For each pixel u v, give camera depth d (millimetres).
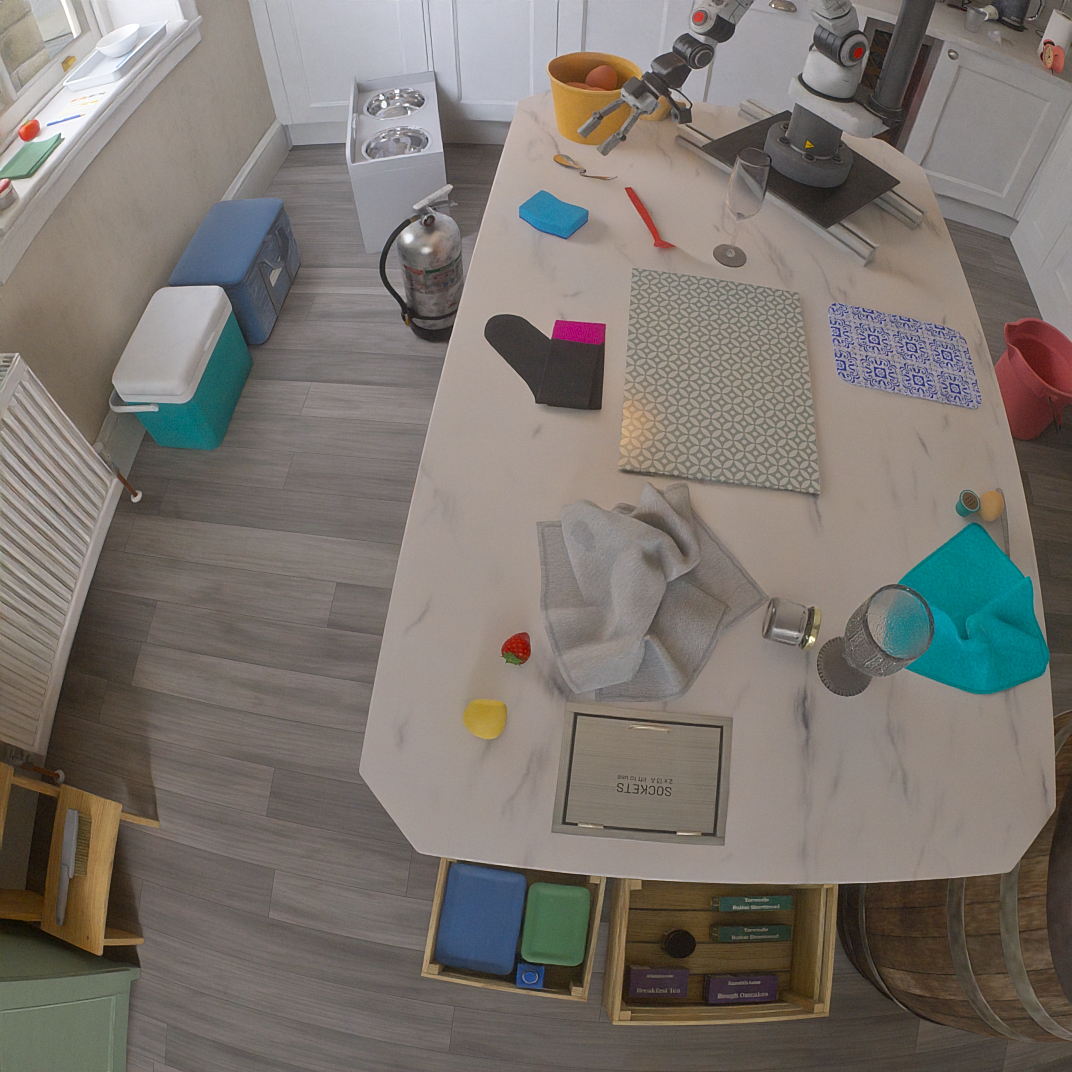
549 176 1246
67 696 1713
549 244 1162
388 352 2205
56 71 1476
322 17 2102
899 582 911
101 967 1254
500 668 860
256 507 1971
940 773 801
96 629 1801
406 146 2247
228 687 1750
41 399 1404
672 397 1020
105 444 1868
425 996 1444
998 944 828
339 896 1541
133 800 1606
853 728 829
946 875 744
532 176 1246
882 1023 1390
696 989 1449
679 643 871
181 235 2089
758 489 968
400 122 2226
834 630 884
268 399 2130
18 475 1368
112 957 1416
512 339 1064
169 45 1620
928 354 1082
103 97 1446
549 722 833
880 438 1010
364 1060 1363
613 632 852
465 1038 1401
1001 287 2458
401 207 2246
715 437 993
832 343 1085
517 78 2354
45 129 1403
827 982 1243
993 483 984
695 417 1006
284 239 2115
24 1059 863
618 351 1063
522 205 1168
